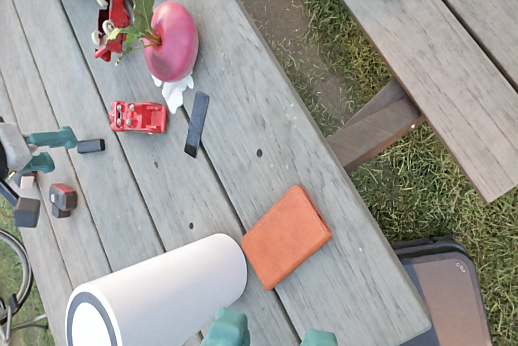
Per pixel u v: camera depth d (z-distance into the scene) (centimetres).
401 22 52.8
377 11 54.7
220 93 37.4
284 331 34.3
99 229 51.9
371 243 29.1
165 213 43.3
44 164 44.4
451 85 49.5
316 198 31.8
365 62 96.7
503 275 81.1
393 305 28.3
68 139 42.6
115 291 21.5
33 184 63.7
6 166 34.8
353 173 100.2
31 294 223.9
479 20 47.3
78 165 54.3
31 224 34.5
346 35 99.3
